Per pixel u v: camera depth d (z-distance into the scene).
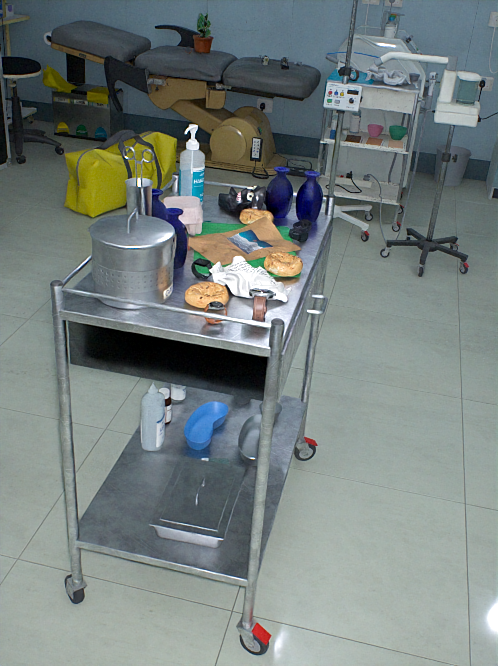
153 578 1.953
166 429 2.123
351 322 3.271
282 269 1.603
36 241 3.793
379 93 3.938
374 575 2.015
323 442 2.509
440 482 2.371
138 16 5.266
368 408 2.703
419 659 1.794
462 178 5.270
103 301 1.453
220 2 5.093
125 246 1.372
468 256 4.025
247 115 5.189
